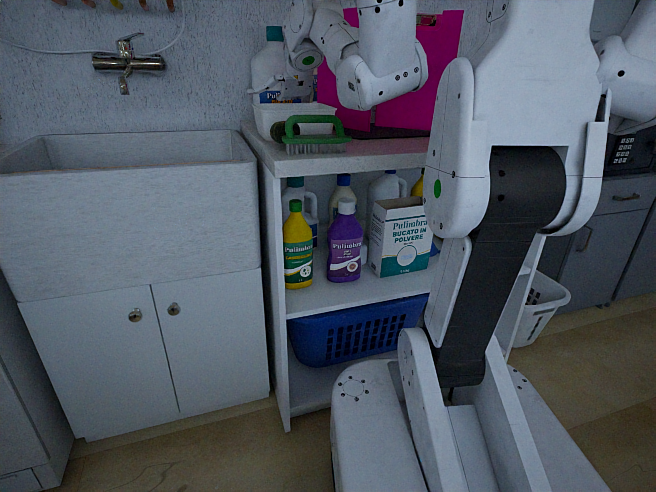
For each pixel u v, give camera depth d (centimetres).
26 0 100.6
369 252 123.6
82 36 107.6
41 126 113.6
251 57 124.2
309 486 106.2
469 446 78.6
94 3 104.3
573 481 71.3
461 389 100.1
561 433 80.6
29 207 77.8
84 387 102.3
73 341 95.5
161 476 107.8
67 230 82.2
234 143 118.7
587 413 131.0
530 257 127.0
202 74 121.7
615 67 49.5
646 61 48.9
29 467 97.0
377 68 58.1
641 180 152.1
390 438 78.6
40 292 86.3
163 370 108.4
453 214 53.3
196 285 100.2
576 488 70.2
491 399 76.3
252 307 109.1
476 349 75.6
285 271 109.4
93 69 111.8
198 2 113.1
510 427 69.7
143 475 107.9
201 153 128.4
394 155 87.3
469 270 62.7
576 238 154.5
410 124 117.7
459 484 63.6
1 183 74.3
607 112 51.4
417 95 113.5
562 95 50.7
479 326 71.4
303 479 108.0
